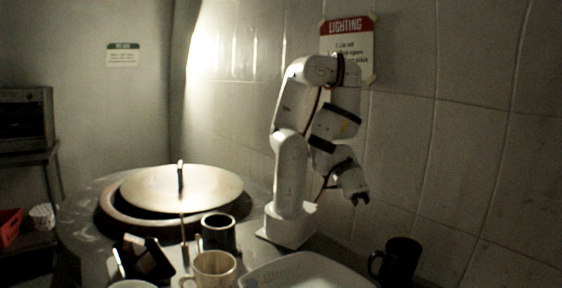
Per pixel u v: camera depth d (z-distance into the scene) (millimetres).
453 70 529
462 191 532
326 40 842
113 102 2032
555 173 369
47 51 1568
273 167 1144
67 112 1784
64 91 1733
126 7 1898
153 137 2309
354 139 801
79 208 744
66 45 1656
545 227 384
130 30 1979
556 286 381
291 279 538
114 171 2136
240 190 948
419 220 634
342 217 859
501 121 441
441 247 573
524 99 398
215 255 494
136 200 790
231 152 1433
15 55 1442
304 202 784
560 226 370
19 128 1490
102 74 1921
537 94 380
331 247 684
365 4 706
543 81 372
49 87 1477
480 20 446
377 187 744
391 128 695
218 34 1459
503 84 429
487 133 472
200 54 1682
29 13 1441
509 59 411
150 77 2187
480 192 490
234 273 444
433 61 570
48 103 1450
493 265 453
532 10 375
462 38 493
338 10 790
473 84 490
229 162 1462
